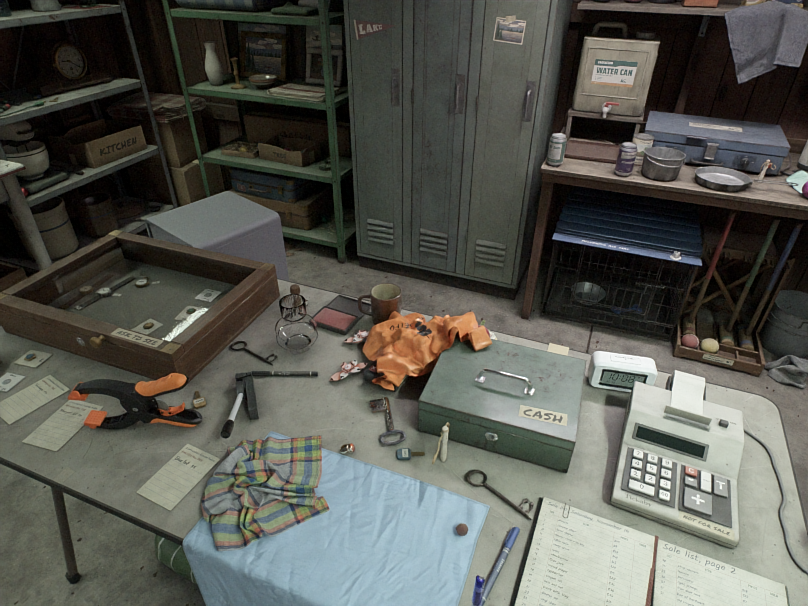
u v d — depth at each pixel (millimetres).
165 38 3339
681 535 899
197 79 3451
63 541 1475
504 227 2569
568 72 2606
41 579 1566
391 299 1314
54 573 1581
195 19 3228
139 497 953
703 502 906
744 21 1942
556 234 2343
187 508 935
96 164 2894
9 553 1631
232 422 1039
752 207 1958
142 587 1549
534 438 979
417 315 1318
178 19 3271
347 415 1119
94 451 1037
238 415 1117
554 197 2965
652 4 2113
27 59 2902
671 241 2224
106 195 3087
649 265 2966
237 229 2137
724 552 875
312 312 1425
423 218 2715
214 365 1246
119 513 928
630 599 797
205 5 2608
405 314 1420
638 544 869
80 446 1046
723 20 2235
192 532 894
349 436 1072
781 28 1916
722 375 2319
